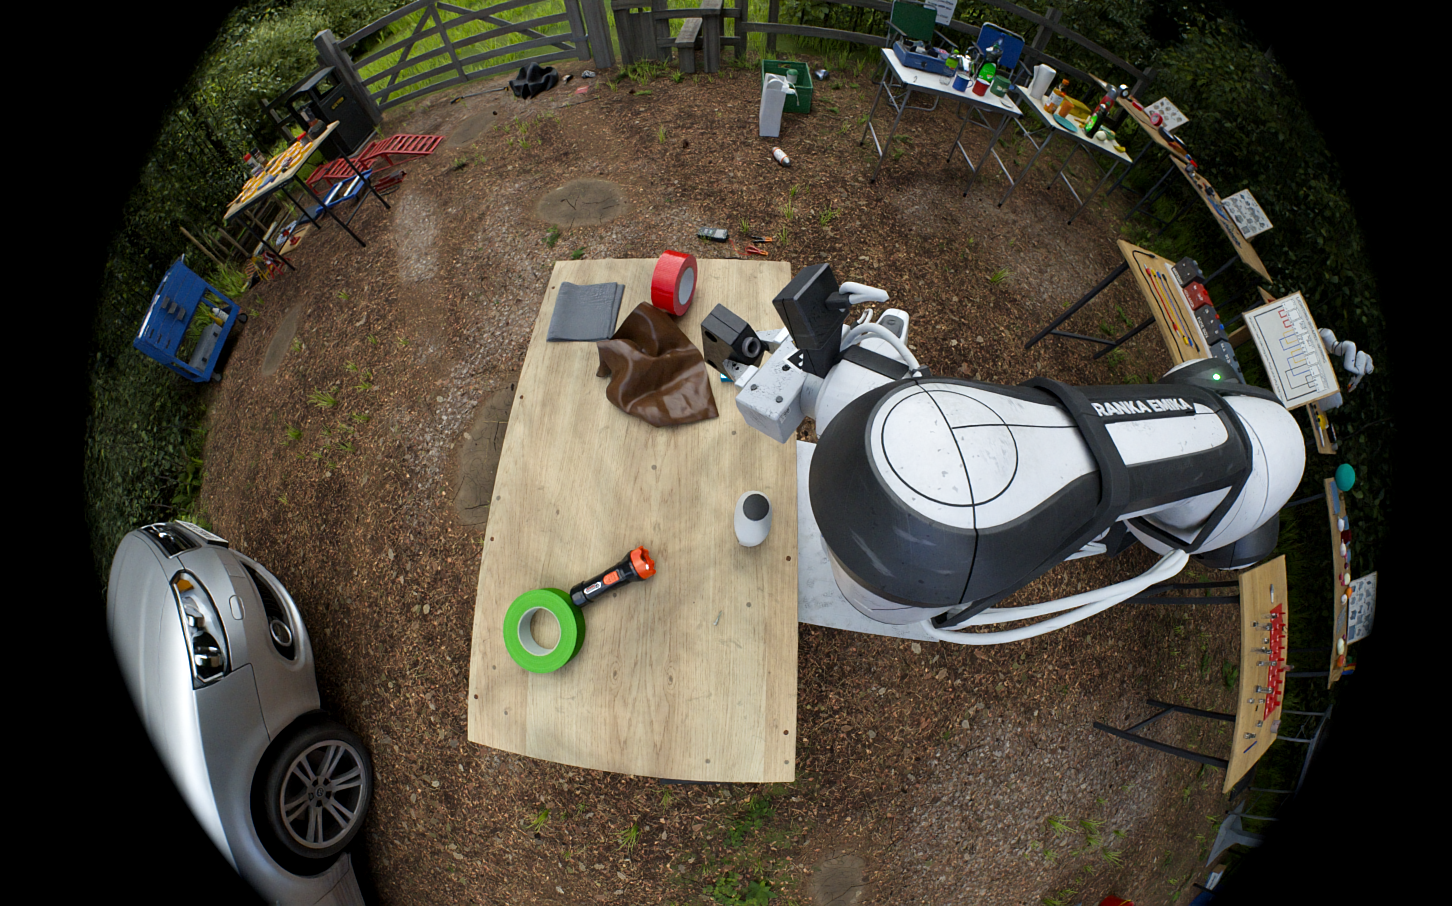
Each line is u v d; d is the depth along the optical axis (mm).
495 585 574
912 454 114
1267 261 1395
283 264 1950
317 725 791
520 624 525
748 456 663
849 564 127
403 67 2299
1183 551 128
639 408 664
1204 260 2102
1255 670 497
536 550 598
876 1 2141
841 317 237
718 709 522
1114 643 1226
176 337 1095
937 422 118
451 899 781
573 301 764
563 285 762
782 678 540
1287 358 602
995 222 2083
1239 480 102
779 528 621
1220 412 112
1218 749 903
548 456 655
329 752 788
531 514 619
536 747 486
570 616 530
